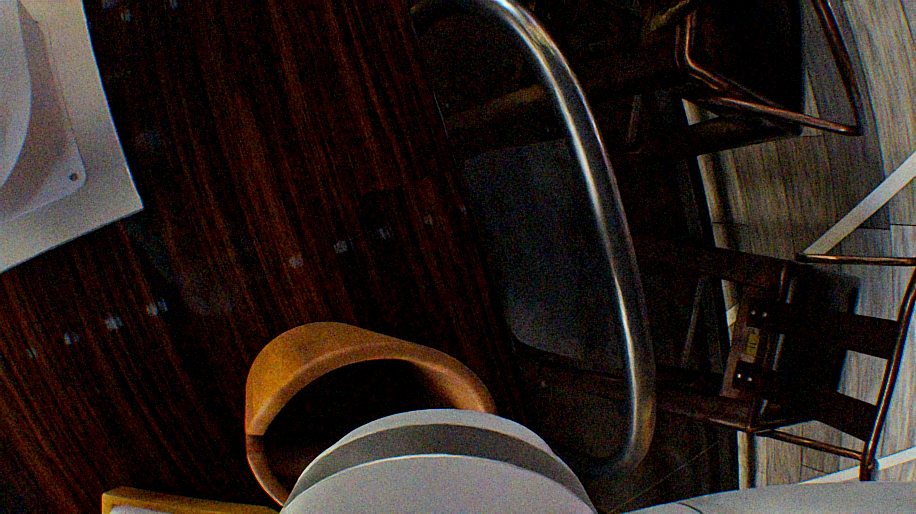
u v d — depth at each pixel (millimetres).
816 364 949
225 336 331
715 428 1946
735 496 76
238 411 338
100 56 276
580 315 447
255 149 330
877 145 1086
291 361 257
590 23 1525
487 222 503
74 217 274
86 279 288
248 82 322
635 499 1797
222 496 335
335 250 359
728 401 906
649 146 1170
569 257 434
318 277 356
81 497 287
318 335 293
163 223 308
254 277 337
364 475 99
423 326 391
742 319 920
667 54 720
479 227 1427
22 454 268
